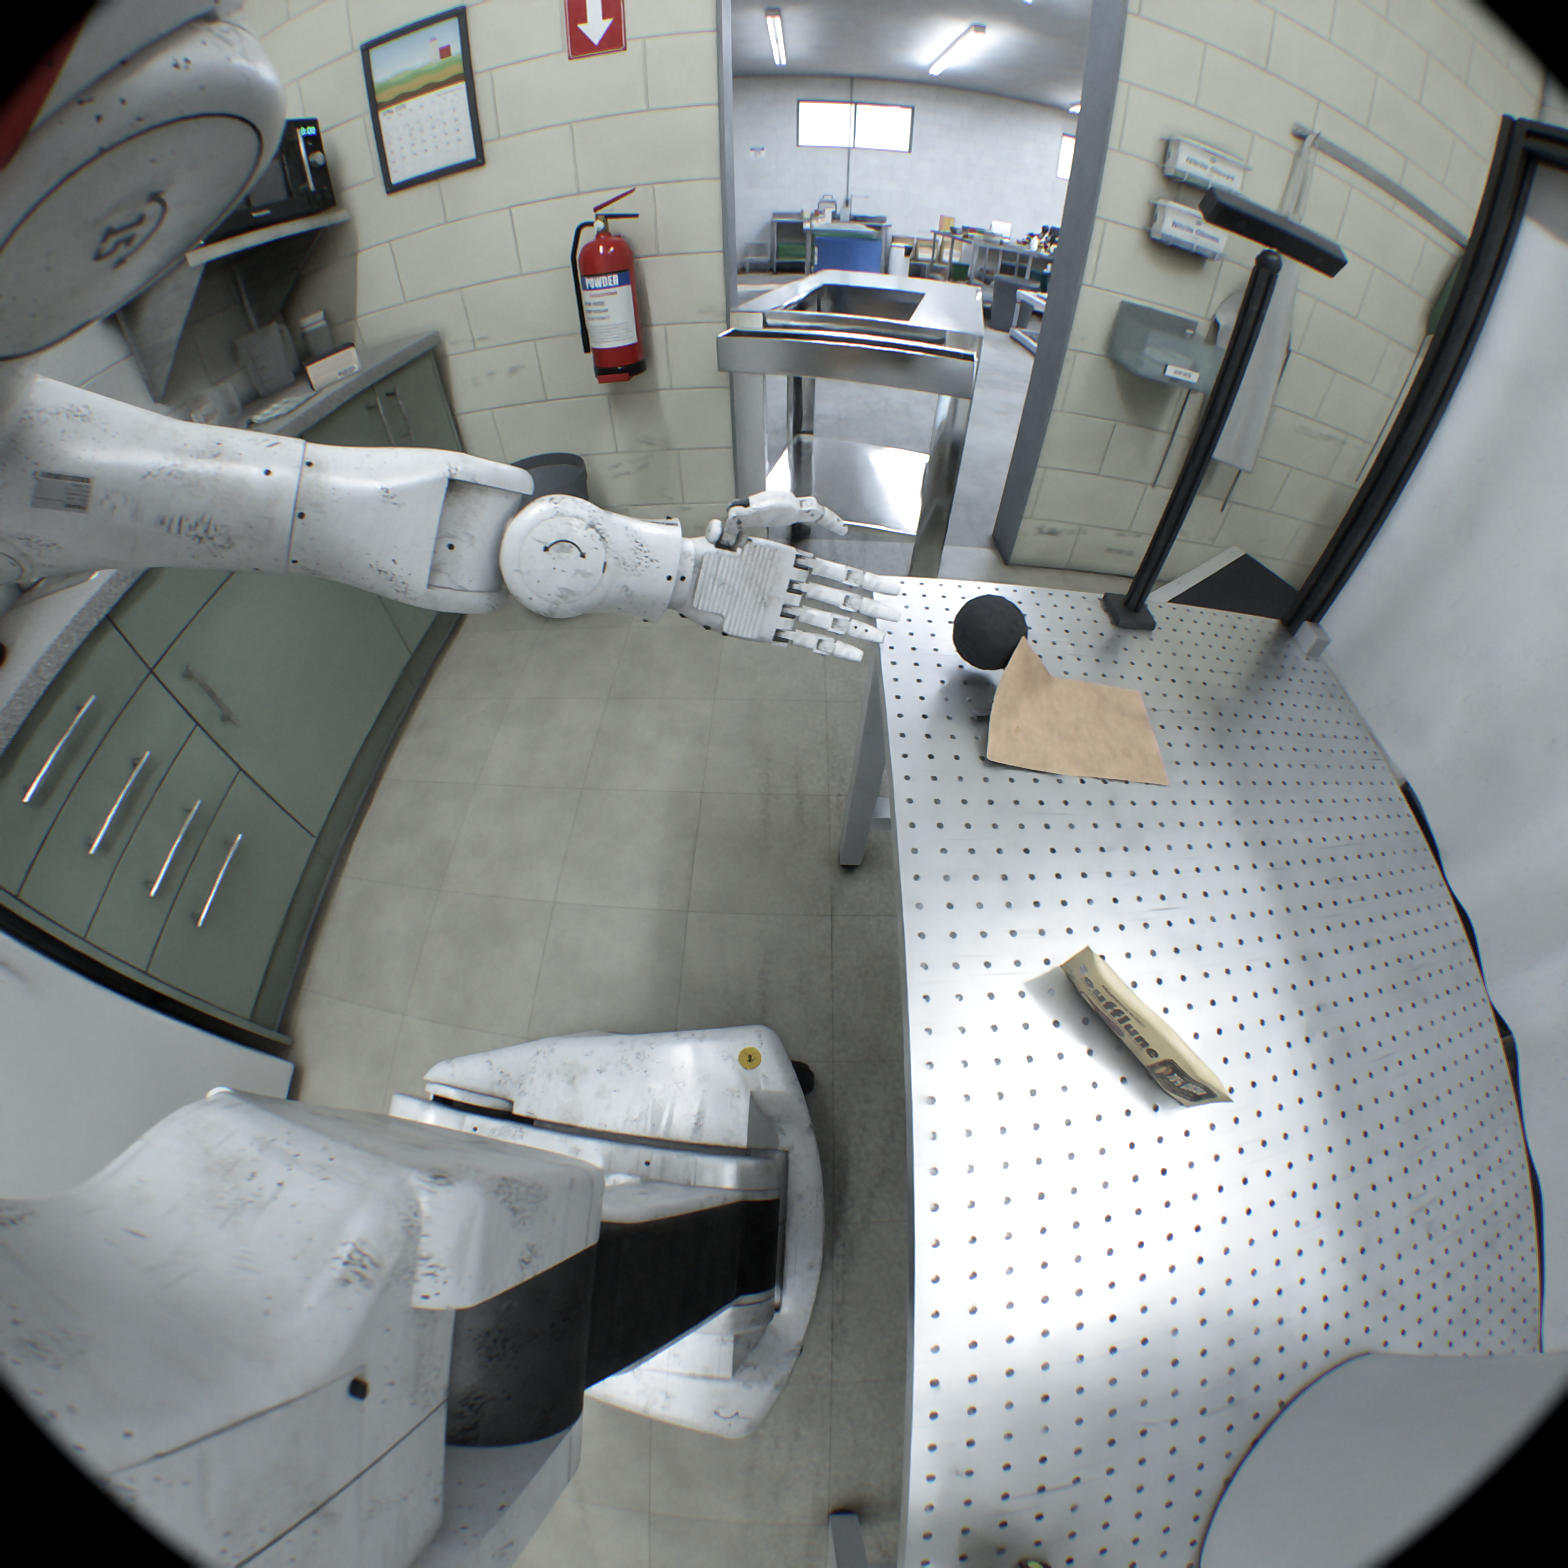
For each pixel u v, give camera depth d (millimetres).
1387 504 482
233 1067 690
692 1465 501
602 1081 640
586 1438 518
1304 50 458
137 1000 621
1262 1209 265
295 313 1148
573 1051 662
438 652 1694
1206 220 307
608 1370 221
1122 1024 345
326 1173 111
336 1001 994
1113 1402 196
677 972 1098
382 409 1125
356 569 266
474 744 1456
